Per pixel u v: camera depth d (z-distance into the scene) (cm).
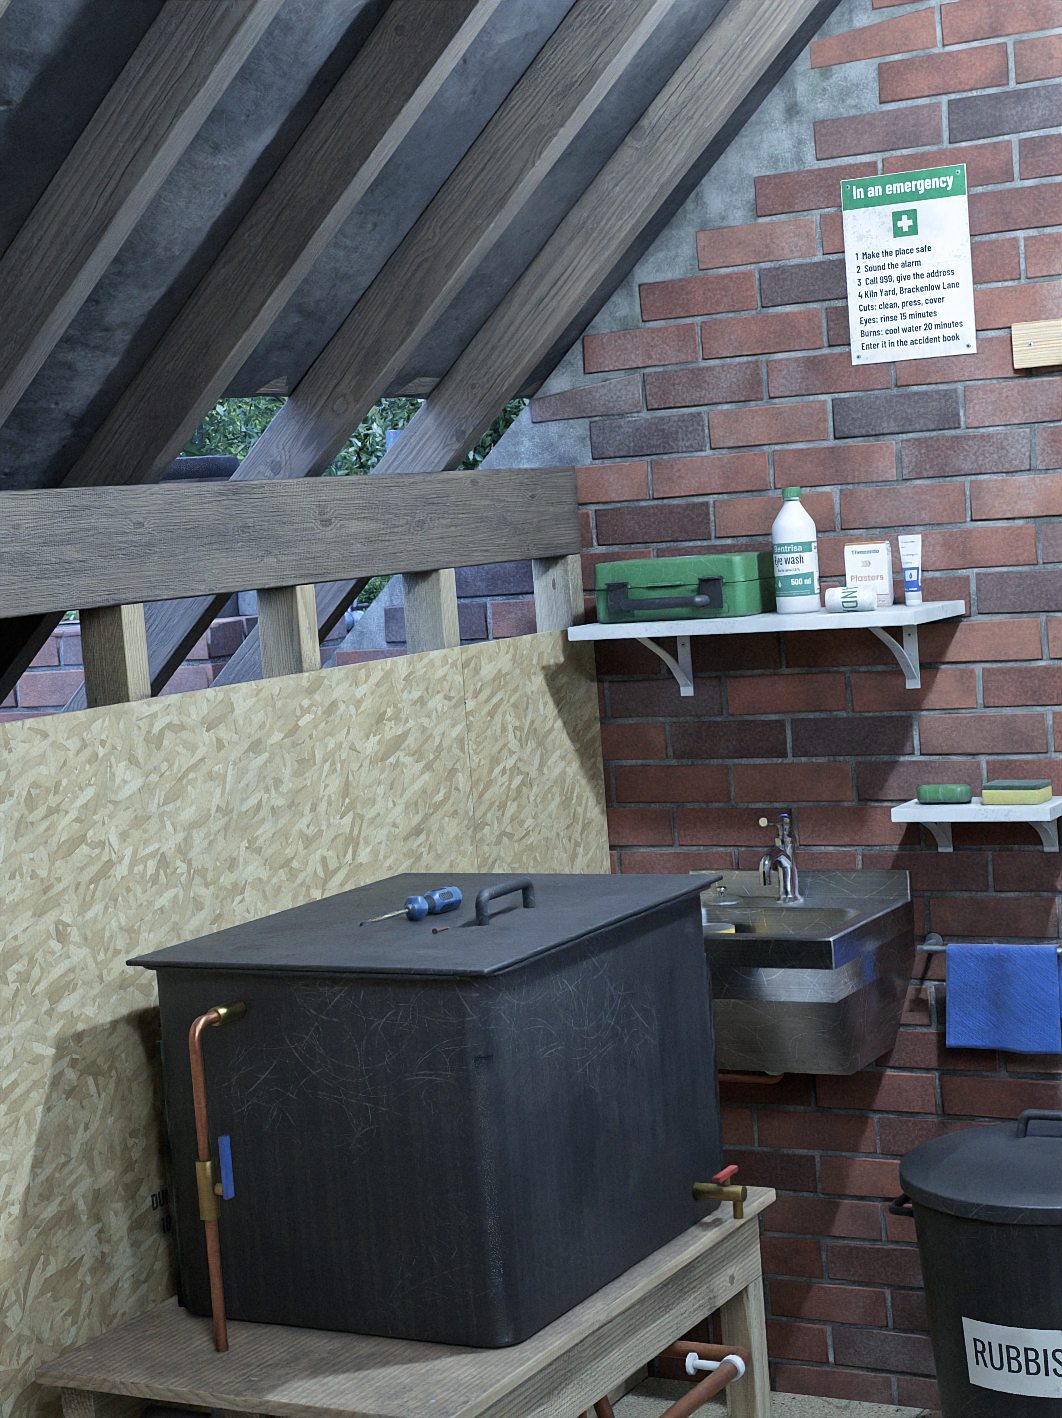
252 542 341.0
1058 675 389.0
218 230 315.5
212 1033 295.9
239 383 351.1
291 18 287.2
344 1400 269.3
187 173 296.6
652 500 420.1
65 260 282.1
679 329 413.6
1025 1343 345.2
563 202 380.3
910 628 399.6
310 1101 290.1
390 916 307.7
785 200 402.3
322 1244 291.5
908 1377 415.0
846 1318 418.8
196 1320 300.6
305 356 359.3
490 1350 281.8
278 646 353.1
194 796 325.9
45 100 269.3
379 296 355.6
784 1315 424.4
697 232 410.4
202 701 328.0
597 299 413.7
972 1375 352.4
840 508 403.7
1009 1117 400.7
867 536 401.8
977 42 384.6
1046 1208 339.4
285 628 352.2
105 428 331.9
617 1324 300.6
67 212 281.2
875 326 396.8
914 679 400.2
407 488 377.2
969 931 400.7
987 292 387.6
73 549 307.2
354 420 362.3
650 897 316.4
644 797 426.5
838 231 398.5
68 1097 301.8
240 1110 295.2
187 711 325.0
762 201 404.2
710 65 370.1
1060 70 378.5
